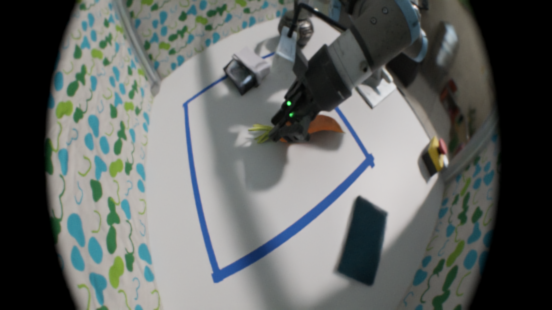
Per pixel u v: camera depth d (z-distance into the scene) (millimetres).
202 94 402
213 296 195
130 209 202
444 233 123
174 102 409
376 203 239
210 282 206
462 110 969
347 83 161
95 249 65
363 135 304
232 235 242
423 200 216
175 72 498
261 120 339
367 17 110
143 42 328
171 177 296
